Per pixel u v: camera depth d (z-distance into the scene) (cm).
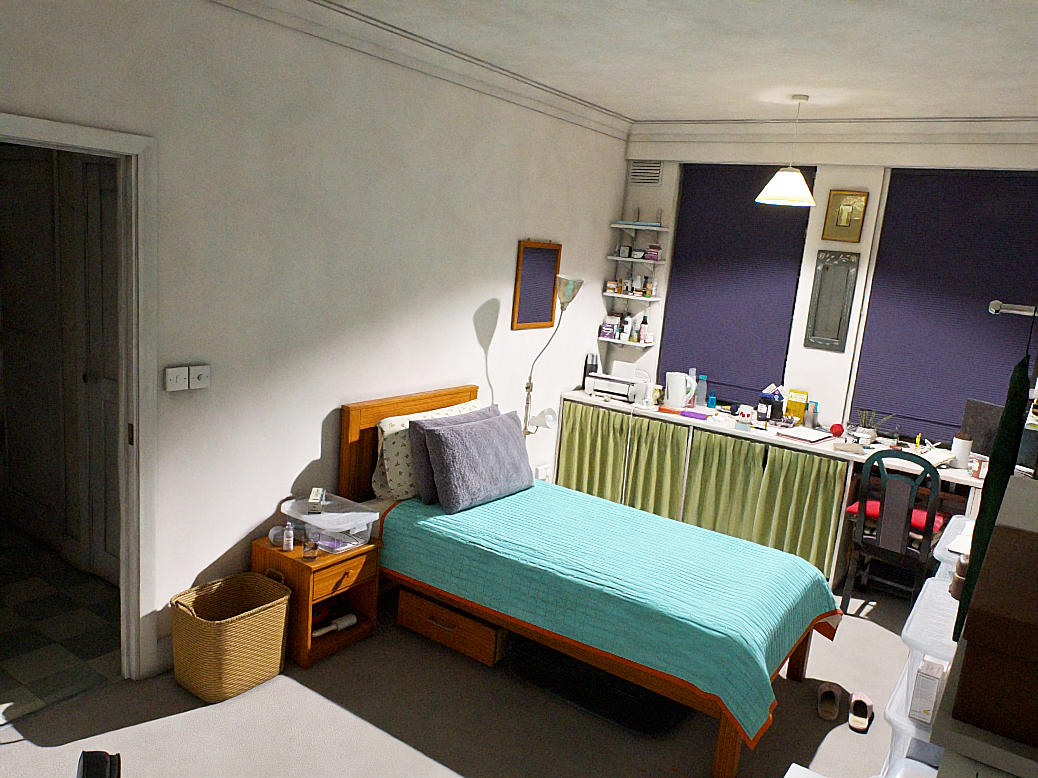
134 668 308.1
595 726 306.7
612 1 282.0
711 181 530.8
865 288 482.3
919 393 472.1
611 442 520.5
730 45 325.9
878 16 272.0
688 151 527.5
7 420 433.4
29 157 383.3
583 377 561.7
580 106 486.4
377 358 387.2
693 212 539.9
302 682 318.3
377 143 362.1
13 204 402.6
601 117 511.6
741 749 300.5
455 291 427.2
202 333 305.7
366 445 382.6
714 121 504.8
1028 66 317.1
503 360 476.2
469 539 337.1
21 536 430.6
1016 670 65.0
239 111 301.6
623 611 292.5
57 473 402.1
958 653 80.2
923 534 396.4
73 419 388.6
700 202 536.5
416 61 371.3
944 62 322.3
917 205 462.3
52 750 266.0
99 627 345.8
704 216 536.2
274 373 337.5
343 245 356.3
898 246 470.3
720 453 480.2
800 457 450.5
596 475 529.3
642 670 287.8
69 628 342.6
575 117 490.9
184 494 312.0
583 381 562.8
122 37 261.5
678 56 351.7
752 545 353.3
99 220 355.6
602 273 557.2
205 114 290.5
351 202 355.6
